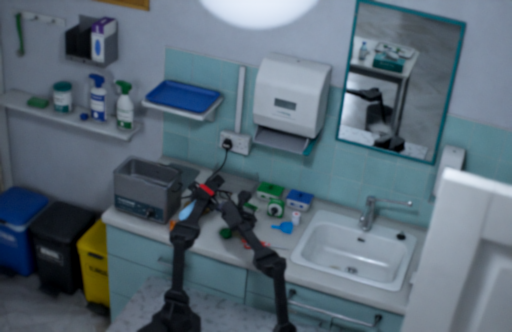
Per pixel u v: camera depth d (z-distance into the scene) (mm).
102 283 3854
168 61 3455
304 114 3131
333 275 3049
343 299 3022
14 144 4104
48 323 3817
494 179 3147
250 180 3578
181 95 3405
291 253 3153
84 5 3483
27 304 3922
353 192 3438
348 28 3073
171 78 3494
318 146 3388
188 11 3302
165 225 3239
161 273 3325
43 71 3770
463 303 1692
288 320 2760
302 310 3130
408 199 3351
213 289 3257
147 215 3191
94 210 4113
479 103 3020
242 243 3182
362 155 3328
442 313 1719
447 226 1604
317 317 3119
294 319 3172
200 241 3166
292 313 3158
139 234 3257
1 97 3796
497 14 2812
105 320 3893
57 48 3665
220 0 1297
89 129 3613
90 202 4095
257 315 3050
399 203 3214
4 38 3761
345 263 3325
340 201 3487
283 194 3539
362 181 3393
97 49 3419
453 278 1661
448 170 1575
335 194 3479
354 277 3035
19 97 3812
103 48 3408
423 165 3242
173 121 3610
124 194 3227
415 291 1719
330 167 3418
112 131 3588
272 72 3127
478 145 3100
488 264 1621
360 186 3411
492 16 2824
